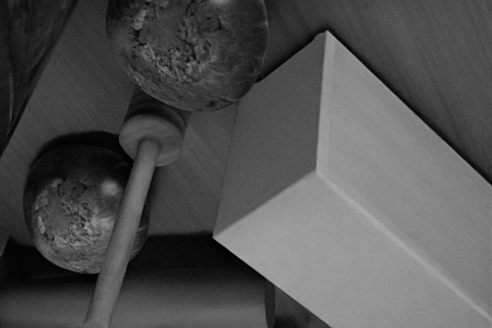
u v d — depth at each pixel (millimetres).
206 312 303
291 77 253
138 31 234
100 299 214
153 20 231
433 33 258
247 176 235
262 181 226
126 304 308
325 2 255
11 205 329
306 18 259
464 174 276
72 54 278
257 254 229
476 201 272
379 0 253
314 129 222
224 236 226
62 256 293
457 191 265
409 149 255
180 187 313
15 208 330
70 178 284
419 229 232
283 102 247
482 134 281
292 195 214
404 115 265
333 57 249
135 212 239
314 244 224
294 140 226
